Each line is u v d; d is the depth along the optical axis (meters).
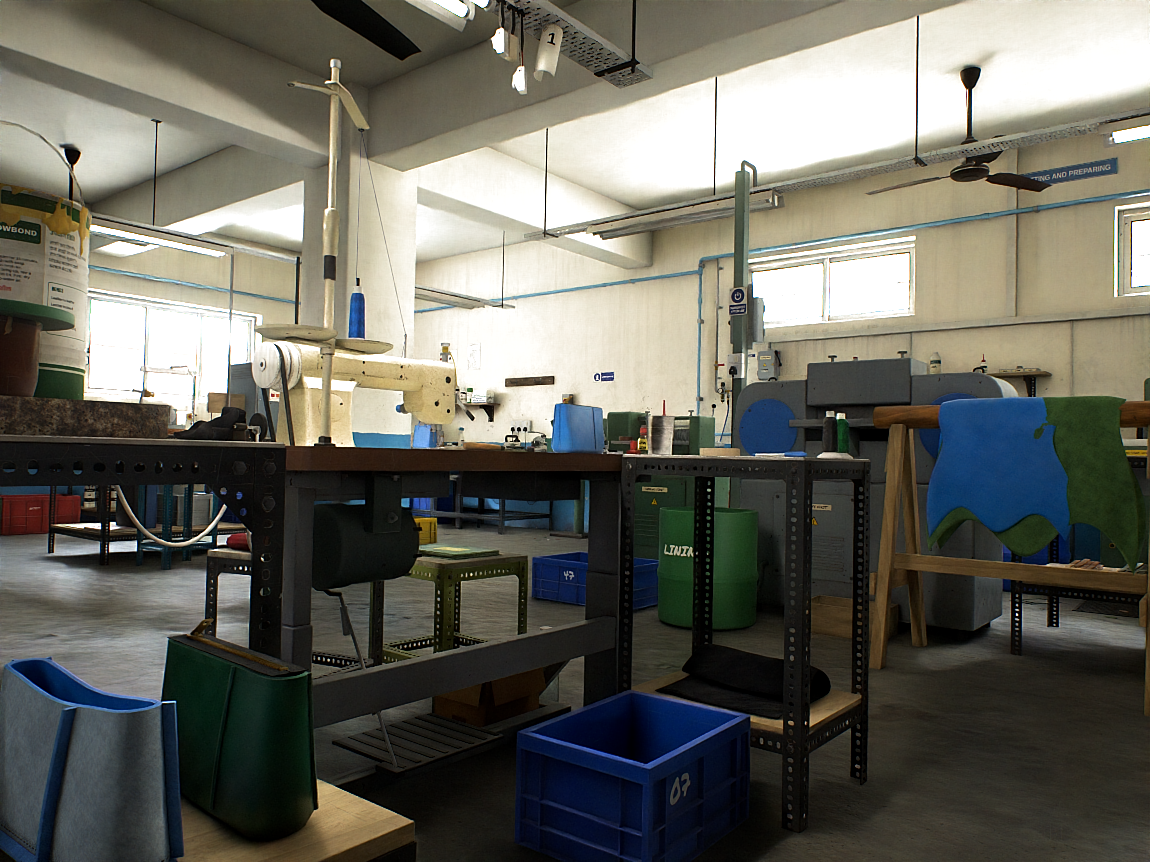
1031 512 2.999
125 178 7.228
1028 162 6.019
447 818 1.749
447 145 5.069
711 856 1.605
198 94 4.599
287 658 1.499
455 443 9.417
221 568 2.262
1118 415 2.845
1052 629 3.924
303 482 1.480
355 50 4.845
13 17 3.917
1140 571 3.260
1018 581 3.383
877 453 3.947
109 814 0.540
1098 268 5.727
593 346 8.446
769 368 7.124
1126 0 4.163
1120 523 2.839
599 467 1.981
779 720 1.802
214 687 0.683
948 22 4.405
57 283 0.964
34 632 3.417
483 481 2.287
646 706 1.901
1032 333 5.967
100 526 5.709
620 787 1.485
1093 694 2.811
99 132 6.186
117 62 4.273
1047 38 4.548
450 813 1.774
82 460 0.798
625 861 1.489
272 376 1.678
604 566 2.276
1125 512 2.824
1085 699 2.748
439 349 9.888
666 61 3.942
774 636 3.638
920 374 3.845
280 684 0.631
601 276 8.411
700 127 5.862
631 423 5.002
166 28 4.465
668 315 7.897
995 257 6.135
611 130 5.949
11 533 7.121
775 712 1.835
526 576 2.653
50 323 0.813
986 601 3.732
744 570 3.751
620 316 8.247
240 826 0.628
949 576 3.636
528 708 2.315
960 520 3.145
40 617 3.720
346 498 1.747
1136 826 1.779
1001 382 3.721
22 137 6.318
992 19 4.366
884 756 2.174
